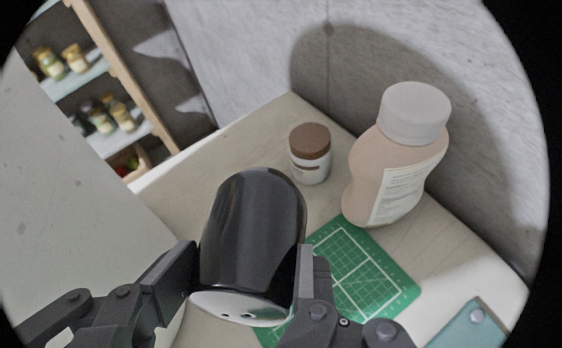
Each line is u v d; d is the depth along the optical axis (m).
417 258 0.282
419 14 0.213
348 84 0.365
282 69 0.510
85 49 1.078
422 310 0.251
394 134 0.188
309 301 0.076
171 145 1.291
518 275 0.255
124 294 0.081
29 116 0.129
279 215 0.113
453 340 0.218
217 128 1.772
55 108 0.172
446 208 0.324
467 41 0.188
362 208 0.265
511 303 0.228
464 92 0.219
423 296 0.258
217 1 0.580
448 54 0.212
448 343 0.218
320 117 0.441
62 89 0.862
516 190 0.217
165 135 1.233
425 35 0.221
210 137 0.467
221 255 0.099
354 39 0.304
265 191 0.119
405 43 0.246
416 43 0.235
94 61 0.940
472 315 0.222
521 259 0.243
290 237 0.111
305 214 0.131
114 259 0.185
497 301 0.234
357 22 0.283
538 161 0.180
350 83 0.360
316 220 0.334
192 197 0.396
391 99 0.185
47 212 0.131
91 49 1.044
